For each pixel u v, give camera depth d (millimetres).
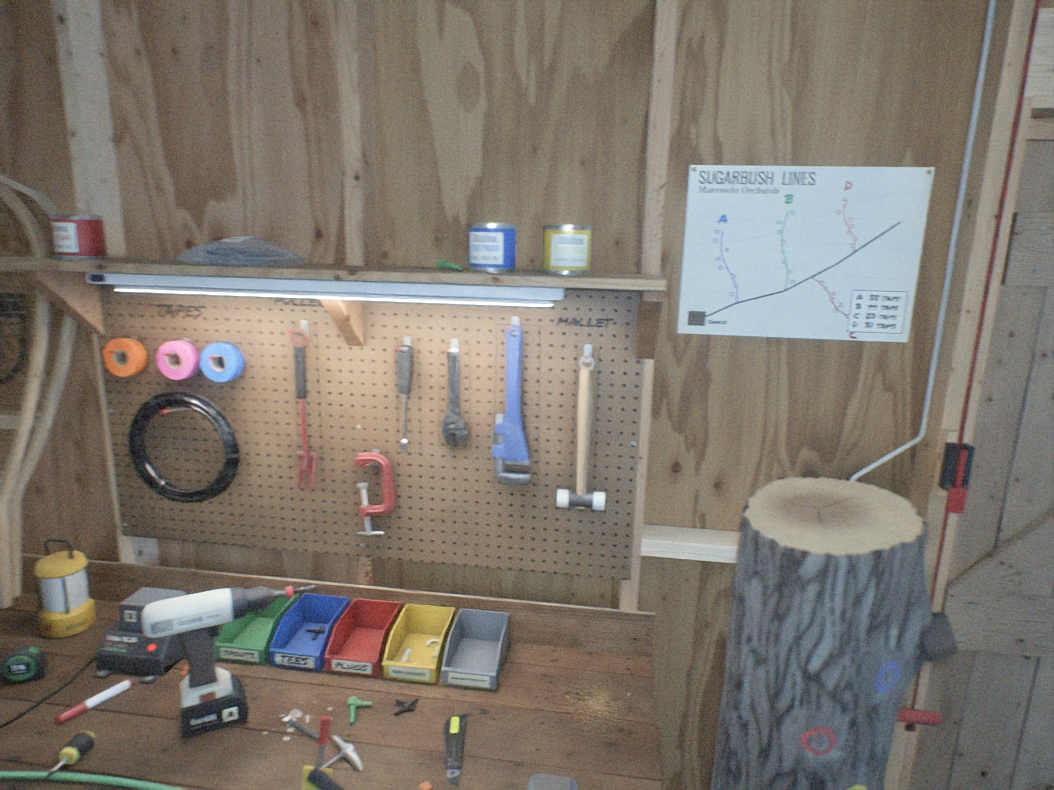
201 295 1453
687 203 1365
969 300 1251
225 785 1111
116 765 1147
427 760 1174
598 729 1259
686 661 1591
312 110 1427
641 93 1332
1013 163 1192
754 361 1416
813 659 823
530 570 1490
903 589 817
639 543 1448
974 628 1471
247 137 1459
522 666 1440
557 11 1320
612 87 1337
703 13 1286
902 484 1430
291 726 1248
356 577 1664
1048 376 1355
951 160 1283
